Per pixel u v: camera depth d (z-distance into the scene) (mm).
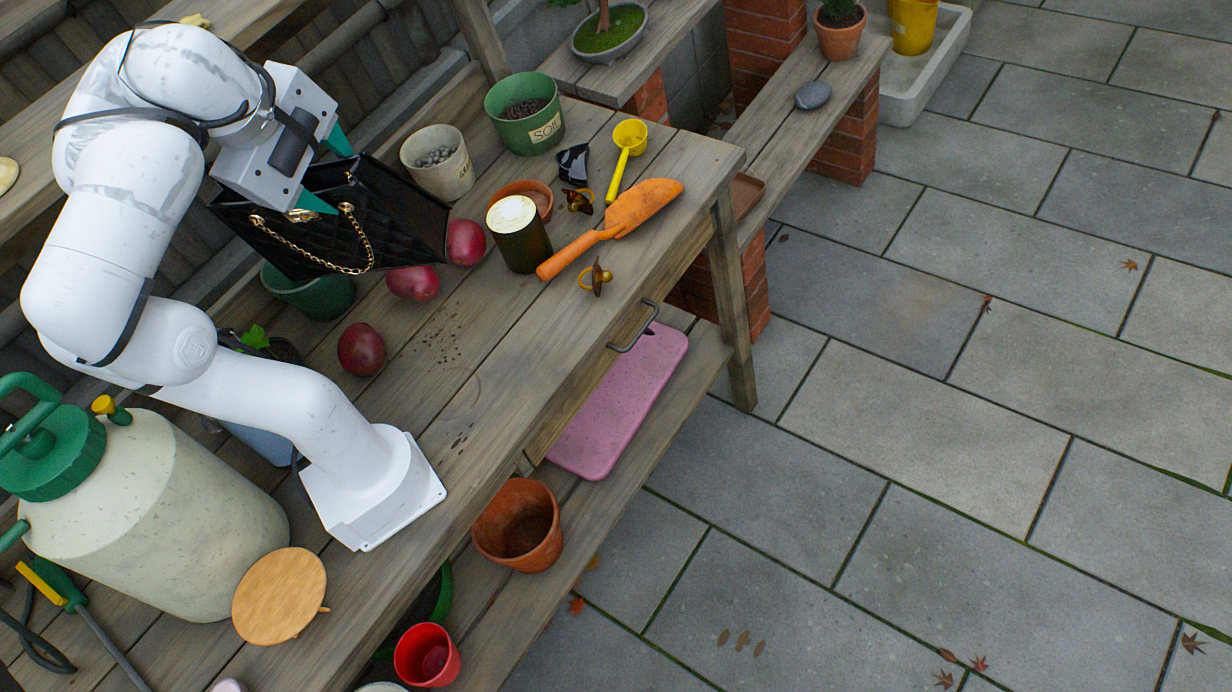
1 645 1101
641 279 1250
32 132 935
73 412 865
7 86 1117
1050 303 2057
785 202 2422
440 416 1176
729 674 1703
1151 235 2115
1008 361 1987
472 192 1438
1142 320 1983
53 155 688
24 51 1119
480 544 1502
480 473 1110
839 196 2395
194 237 1423
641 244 1291
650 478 1993
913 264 2205
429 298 1275
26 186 874
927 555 1763
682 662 1738
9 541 851
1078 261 2112
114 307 653
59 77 1164
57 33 1144
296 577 998
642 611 1813
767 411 2037
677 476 1982
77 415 861
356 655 1014
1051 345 1990
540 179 1424
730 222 1492
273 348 1220
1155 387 1879
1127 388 1890
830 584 1770
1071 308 2038
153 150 671
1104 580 1672
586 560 1589
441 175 1377
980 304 2093
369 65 1581
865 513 1842
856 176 2369
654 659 1749
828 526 1841
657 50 1632
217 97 718
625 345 1349
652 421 1737
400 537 1078
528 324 1242
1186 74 2409
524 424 1141
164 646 1054
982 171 2345
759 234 1890
